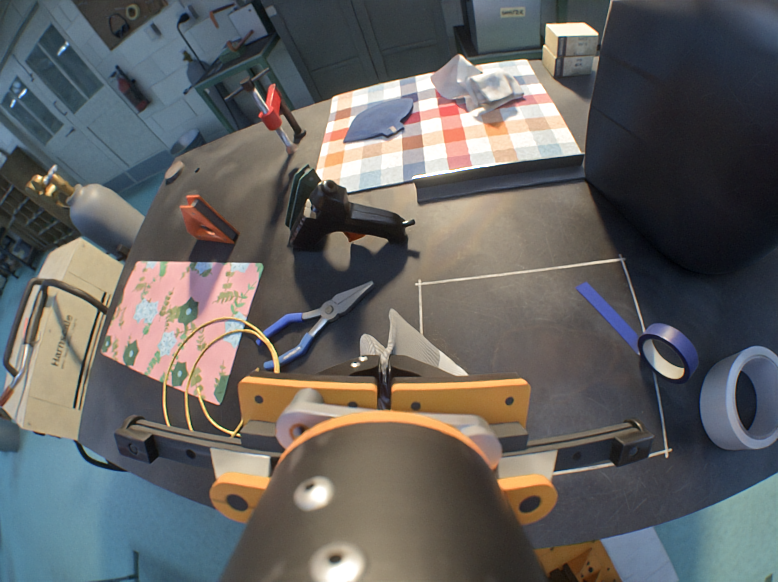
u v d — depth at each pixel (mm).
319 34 1254
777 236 137
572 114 430
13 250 2991
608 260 310
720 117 134
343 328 364
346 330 361
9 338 450
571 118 426
